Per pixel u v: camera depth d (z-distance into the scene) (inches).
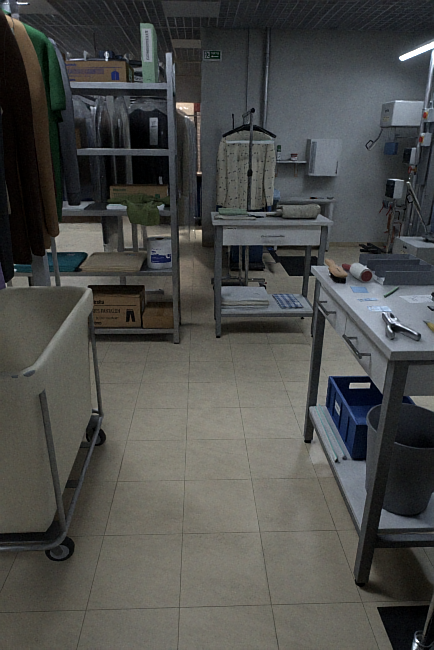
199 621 56.01
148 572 62.37
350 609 57.62
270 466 83.21
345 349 131.47
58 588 60.02
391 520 60.09
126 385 110.78
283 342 135.80
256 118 239.33
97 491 76.85
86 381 80.17
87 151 113.55
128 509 73.12
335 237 264.74
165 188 125.55
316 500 75.31
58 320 81.22
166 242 126.21
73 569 62.72
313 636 54.41
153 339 137.11
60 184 69.42
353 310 57.37
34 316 80.71
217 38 225.04
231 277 202.31
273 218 129.54
